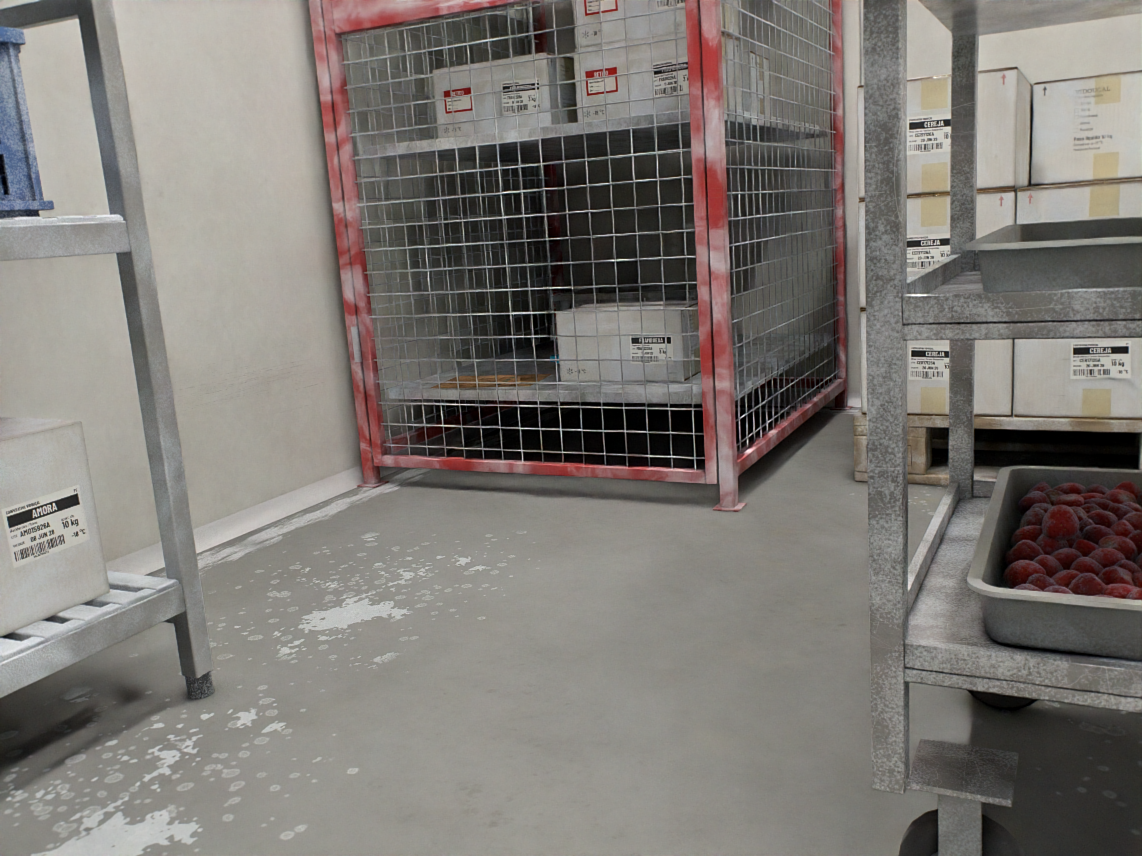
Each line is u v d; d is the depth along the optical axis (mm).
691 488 2242
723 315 1985
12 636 1196
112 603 1269
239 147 2143
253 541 2079
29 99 1724
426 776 1142
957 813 814
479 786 1114
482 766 1155
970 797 792
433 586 1744
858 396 3011
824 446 2539
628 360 2109
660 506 2121
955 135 1124
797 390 3089
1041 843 954
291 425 2305
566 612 1587
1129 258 715
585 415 3151
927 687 1267
